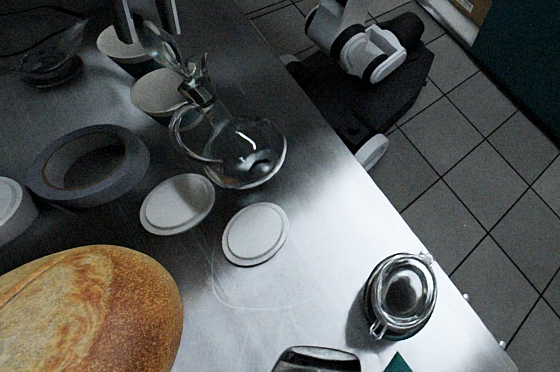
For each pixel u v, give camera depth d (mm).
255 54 764
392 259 509
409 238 636
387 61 1519
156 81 606
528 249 1552
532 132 1908
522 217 1626
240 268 551
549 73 1668
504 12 1698
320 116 723
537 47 1650
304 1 2015
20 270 442
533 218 1637
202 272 538
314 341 525
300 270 568
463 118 1847
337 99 1515
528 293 1452
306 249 586
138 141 575
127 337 423
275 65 762
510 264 1497
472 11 2064
